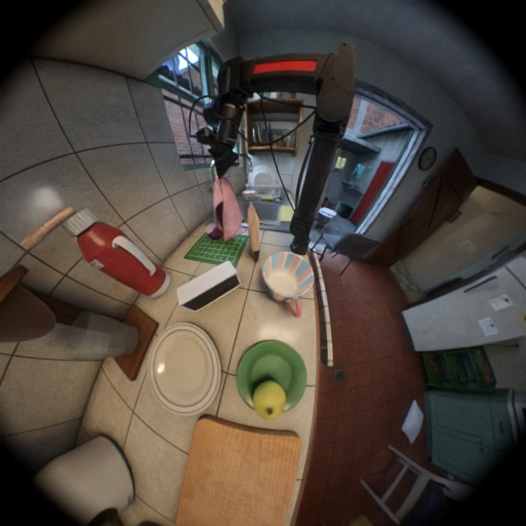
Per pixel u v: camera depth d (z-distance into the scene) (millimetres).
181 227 375
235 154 214
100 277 106
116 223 133
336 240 1108
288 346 154
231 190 275
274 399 78
